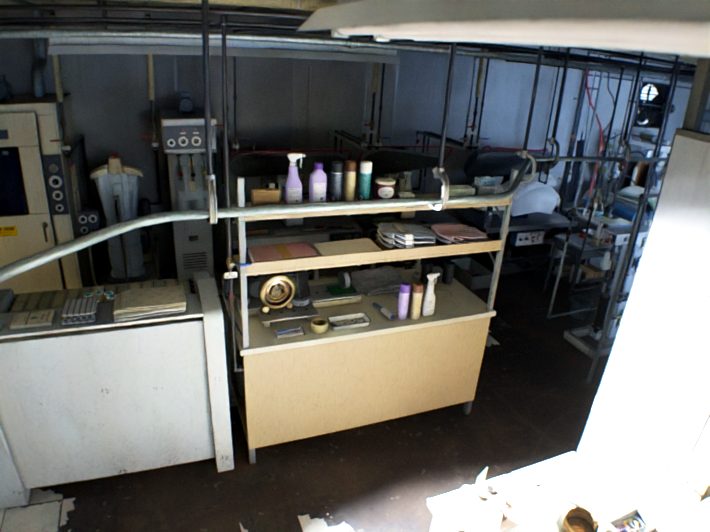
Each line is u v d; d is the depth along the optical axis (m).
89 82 4.520
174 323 2.540
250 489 2.906
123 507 2.691
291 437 3.116
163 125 4.054
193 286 3.211
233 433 3.348
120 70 4.584
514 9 0.447
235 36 2.664
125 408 2.613
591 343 4.720
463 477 3.098
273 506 2.810
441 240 3.064
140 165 4.998
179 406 2.734
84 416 2.540
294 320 3.047
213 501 2.798
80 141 4.364
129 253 4.487
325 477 3.041
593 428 2.010
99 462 2.682
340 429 3.244
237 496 2.849
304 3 2.526
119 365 2.505
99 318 2.403
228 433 2.883
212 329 2.581
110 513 2.642
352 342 2.994
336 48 3.568
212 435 2.895
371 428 3.484
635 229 3.529
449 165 6.367
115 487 2.816
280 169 4.904
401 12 0.665
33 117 3.529
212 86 4.963
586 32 0.462
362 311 3.208
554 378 4.157
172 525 2.615
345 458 3.201
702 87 1.458
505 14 0.453
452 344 3.314
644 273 1.729
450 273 3.623
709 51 0.446
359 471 3.104
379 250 2.849
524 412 3.726
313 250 2.762
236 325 2.925
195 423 2.818
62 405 2.469
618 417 1.858
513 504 1.835
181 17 4.601
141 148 4.938
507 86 6.226
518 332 4.852
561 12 0.389
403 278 3.714
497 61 6.035
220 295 5.138
